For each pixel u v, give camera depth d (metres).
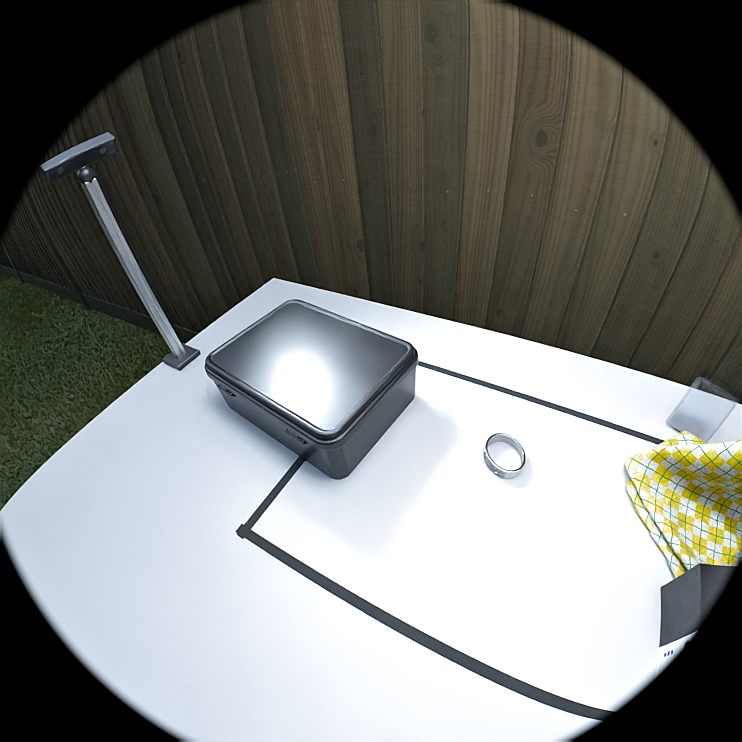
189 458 0.551
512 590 0.384
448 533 0.439
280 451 0.548
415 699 0.319
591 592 0.371
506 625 0.359
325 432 0.432
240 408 0.575
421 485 0.488
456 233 0.850
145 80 0.938
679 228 0.605
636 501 0.429
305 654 0.355
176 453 0.560
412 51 0.621
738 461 0.338
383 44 0.640
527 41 0.527
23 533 0.464
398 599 0.390
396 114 0.730
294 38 0.690
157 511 0.488
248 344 0.575
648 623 0.336
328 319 0.605
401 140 0.764
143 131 1.057
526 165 0.681
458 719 0.302
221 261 1.371
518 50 0.540
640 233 0.659
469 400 0.589
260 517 0.474
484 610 0.373
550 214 0.726
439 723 0.301
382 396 0.483
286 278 1.268
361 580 0.408
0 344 2.381
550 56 0.524
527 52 0.541
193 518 0.478
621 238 0.678
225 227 1.225
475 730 0.293
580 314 0.839
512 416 0.558
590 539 0.413
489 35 0.546
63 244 2.084
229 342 0.581
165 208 1.283
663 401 0.549
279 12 0.656
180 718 0.306
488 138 0.678
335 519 0.464
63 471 0.548
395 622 0.373
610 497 0.448
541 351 0.659
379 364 0.514
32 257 2.637
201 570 0.426
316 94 0.776
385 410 0.521
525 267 0.826
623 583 0.372
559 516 0.439
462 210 0.816
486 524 0.442
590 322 0.835
